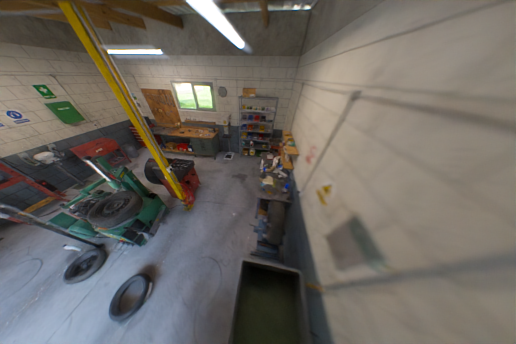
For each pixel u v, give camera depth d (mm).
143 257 1987
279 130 3853
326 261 931
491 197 312
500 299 286
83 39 948
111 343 1351
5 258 1934
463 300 333
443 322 361
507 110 306
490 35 344
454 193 371
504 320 278
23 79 2376
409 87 527
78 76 3052
